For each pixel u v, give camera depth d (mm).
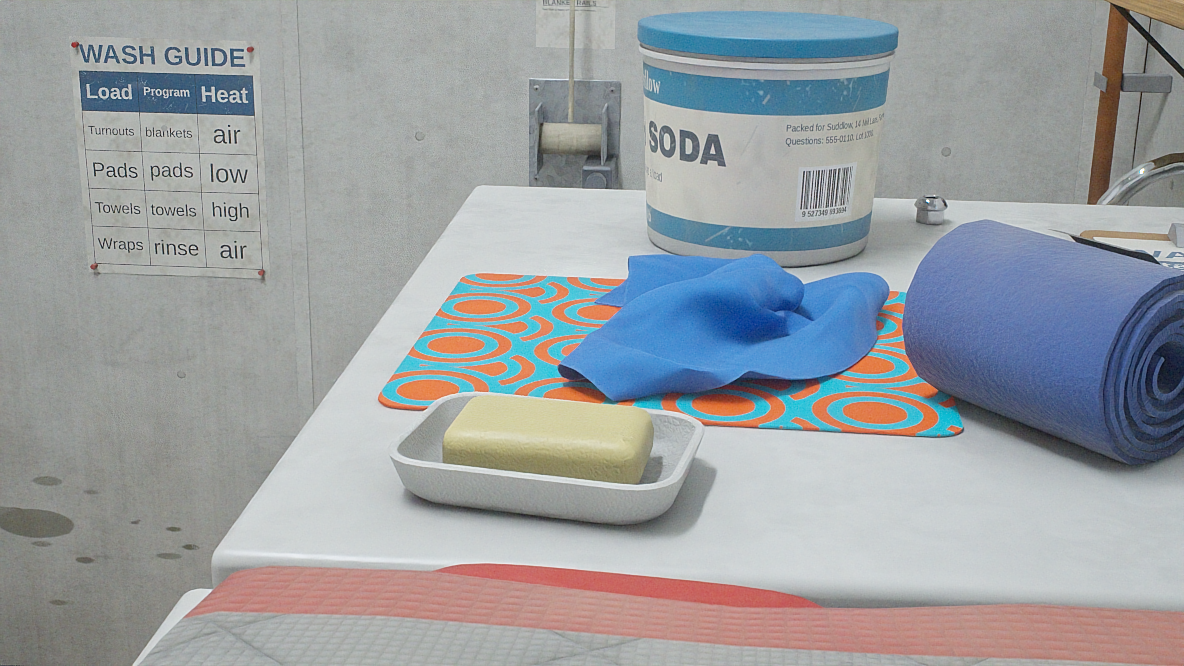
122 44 2372
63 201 2456
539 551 589
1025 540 607
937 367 734
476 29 2326
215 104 2389
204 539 2616
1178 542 607
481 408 651
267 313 2487
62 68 2391
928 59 2290
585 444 619
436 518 617
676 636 326
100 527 2624
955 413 738
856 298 845
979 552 595
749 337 837
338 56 2354
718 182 986
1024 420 713
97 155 2426
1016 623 336
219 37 2359
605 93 2335
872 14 2277
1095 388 655
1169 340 675
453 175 2396
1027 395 689
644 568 578
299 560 584
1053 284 684
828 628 334
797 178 978
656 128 1014
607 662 310
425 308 898
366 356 812
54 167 2440
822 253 1003
